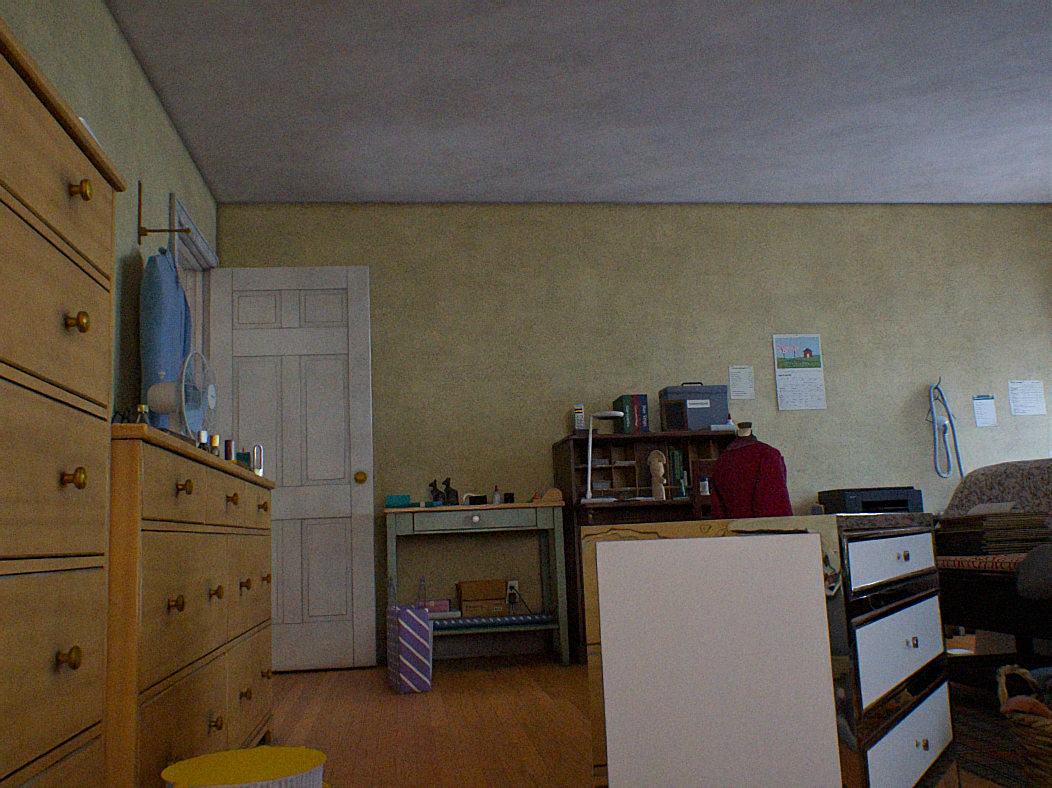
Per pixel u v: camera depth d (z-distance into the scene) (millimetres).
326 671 4657
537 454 5169
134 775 1534
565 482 4829
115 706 1545
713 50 3748
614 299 5354
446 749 2812
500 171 4893
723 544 1348
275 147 4478
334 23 3434
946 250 5648
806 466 5344
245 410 4827
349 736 3064
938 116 4457
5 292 1122
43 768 1206
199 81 3815
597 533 1453
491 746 2826
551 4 3372
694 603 1362
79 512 1360
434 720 3272
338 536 4774
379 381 5125
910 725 1488
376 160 4682
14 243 1152
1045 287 5691
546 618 4578
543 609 4977
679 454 4997
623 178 5065
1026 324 5639
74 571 1339
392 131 4359
